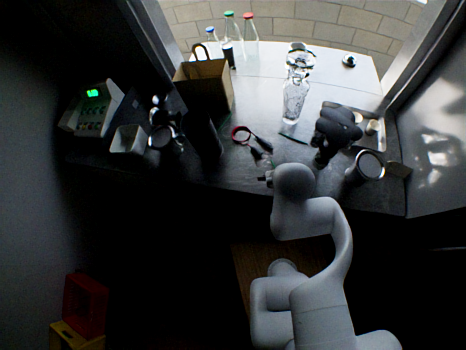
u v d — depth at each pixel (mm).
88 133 700
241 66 848
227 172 677
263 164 668
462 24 208
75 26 538
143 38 577
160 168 722
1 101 432
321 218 300
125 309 1286
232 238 1533
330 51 823
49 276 785
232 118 749
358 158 514
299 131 691
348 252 239
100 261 1252
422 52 416
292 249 711
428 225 429
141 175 733
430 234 420
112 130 736
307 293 210
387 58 1487
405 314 1094
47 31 517
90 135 697
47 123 725
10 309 472
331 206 304
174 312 1387
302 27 1506
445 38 282
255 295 397
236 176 668
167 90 864
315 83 759
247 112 749
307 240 713
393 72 598
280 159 666
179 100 826
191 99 706
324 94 734
